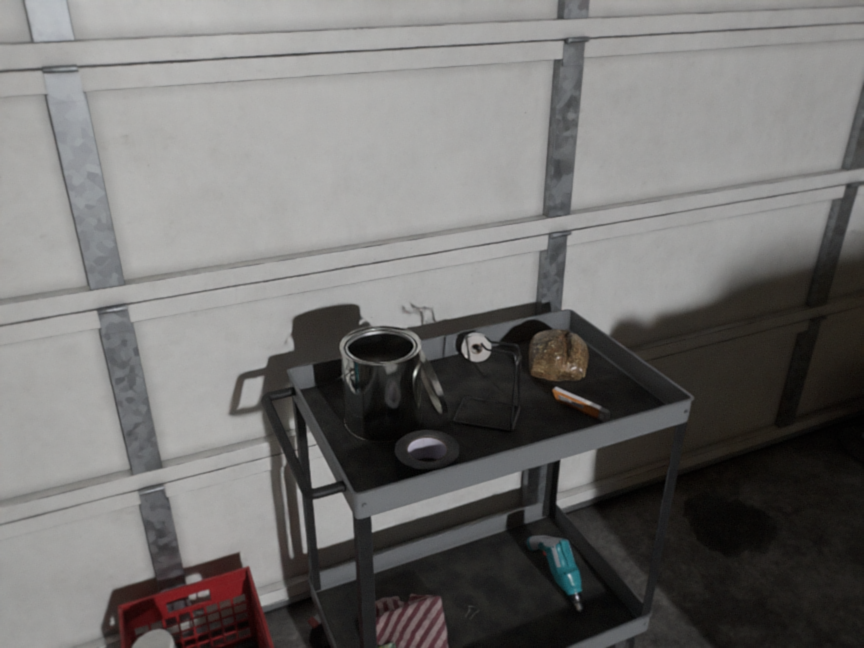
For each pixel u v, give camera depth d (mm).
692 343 2424
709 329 2462
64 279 1561
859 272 2683
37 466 1711
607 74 1896
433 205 1848
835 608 2188
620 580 2008
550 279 2063
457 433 1584
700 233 2271
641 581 2281
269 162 1635
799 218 2427
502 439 1564
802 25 2051
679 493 2646
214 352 1773
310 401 1695
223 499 1962
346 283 1805
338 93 1633
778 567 2331
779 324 2570
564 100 1840
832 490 2660
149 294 1617
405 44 1617
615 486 2575
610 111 1947
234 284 1688
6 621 1849
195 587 1915
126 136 1494
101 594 1931
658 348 2366
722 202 2210
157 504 1846
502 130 1839
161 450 1825
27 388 1626
